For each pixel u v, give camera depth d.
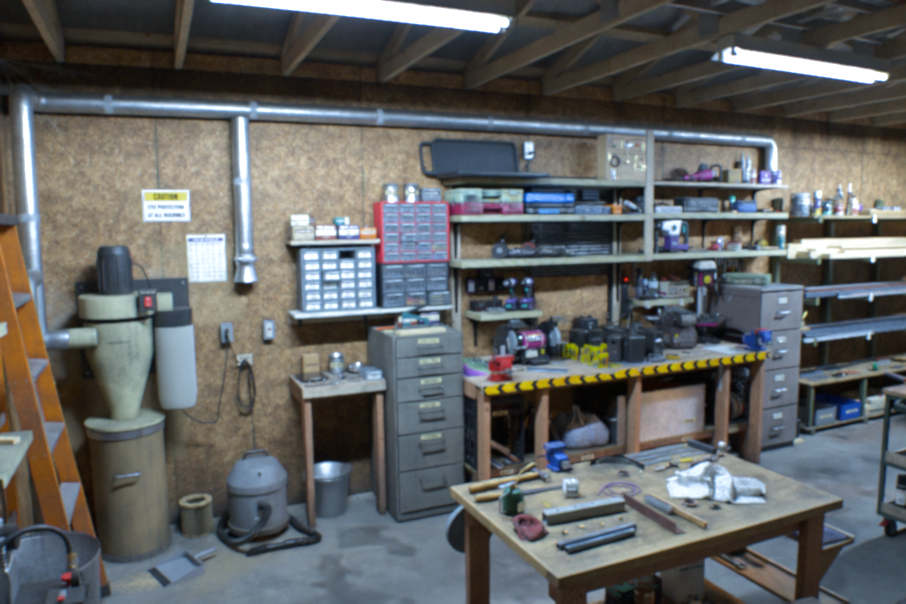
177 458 4.032
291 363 4.262
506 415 4.403
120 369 3.508
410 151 4.451
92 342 3.427
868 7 3.155
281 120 4.020
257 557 3.649
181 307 3.773
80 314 3.480
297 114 4.012
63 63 3.591
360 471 4.519
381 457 4.152
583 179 4.661
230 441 4.152
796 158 5.916
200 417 4.065
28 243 3.262
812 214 5.527
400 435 4.023
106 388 3.542
